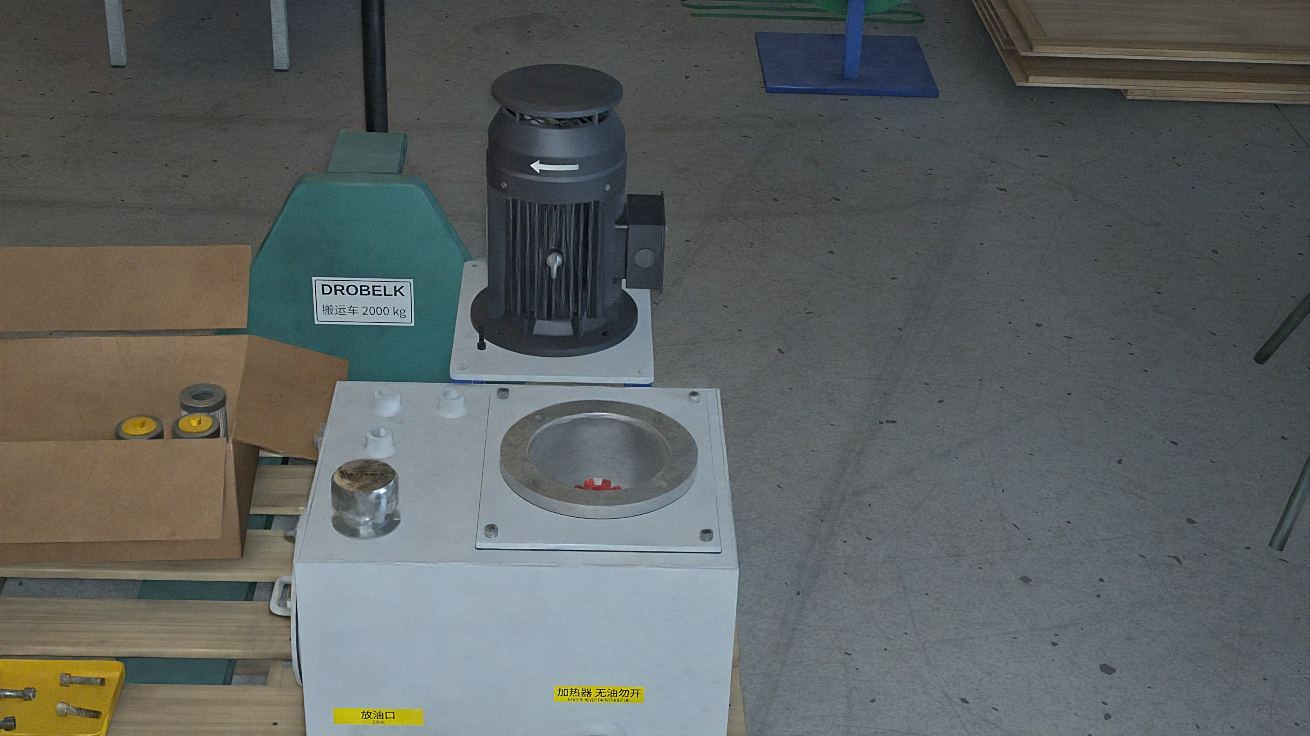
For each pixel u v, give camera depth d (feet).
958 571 9.908
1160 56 15.600
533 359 8.897
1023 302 12.589
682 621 7.400
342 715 7.589
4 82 15.230
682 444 7.873
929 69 16.118
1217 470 10.867
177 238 12.914
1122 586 9.848
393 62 15.937
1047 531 10.262
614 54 16.305
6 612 8.655
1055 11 16.473
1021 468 10.804
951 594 9.730
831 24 17.193
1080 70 15.817
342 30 16.559
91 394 9.733
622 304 9.312
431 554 7.292
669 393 8.354
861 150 14.701
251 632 8.605
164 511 8.535
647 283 9.008
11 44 15.970
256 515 9.725
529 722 7.635
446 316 10.636
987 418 11.270
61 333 11.714
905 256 13.117
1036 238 13.454
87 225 13.034
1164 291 12.813
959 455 10.899
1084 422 11.274
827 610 9.572
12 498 8.504
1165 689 9.127
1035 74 15.691
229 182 13.733
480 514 7.482
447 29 16.682
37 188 13.520
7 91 15.068
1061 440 11.086
